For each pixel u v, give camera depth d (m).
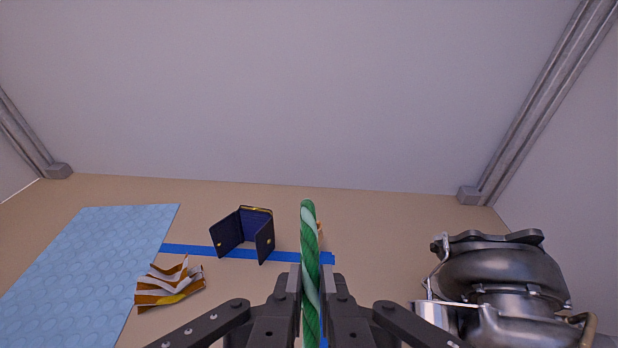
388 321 0.093
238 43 0.500
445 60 0.486
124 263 0.505
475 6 0.431
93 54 0.538
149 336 0.402
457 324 0.345
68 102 0.615
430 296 0.386
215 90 0.564
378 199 0.671
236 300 0.104
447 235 0.393
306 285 0.140
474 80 0.504
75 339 0.395
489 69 0.489
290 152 0.648
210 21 0.480
